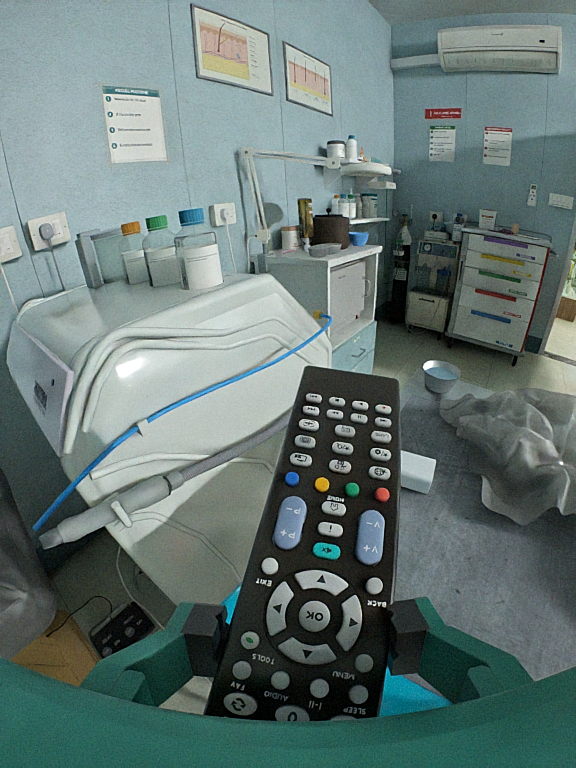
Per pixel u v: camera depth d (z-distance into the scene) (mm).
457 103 1585
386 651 72
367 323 1646
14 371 434
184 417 376
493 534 258
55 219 659
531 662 157
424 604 78
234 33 767
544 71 1073
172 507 415
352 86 1416
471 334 2112
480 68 1302
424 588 227
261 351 454
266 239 1237
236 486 531
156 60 651
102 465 303
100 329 307
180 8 585
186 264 384
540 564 221
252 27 795
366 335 1635
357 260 1490
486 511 280
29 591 358
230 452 429
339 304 1411
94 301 430
